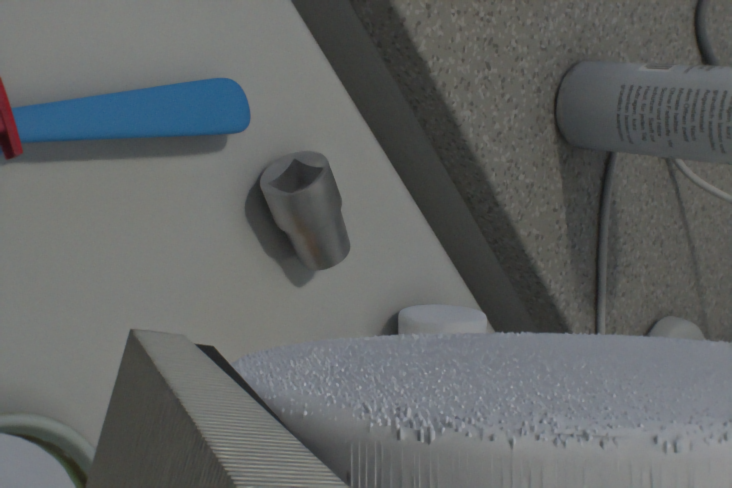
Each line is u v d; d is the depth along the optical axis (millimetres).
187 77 398
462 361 64
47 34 355
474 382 55
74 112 351
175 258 407
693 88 499
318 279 464
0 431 346
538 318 614
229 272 427
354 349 71
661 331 658
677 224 674
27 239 361
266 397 52
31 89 354
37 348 370
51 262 369
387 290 498
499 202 538
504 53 519
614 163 599
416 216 505
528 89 538
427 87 494
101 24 369
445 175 553
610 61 589
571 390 52
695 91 498
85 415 388
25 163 356
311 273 461
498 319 653
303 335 463
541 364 63
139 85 384
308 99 444
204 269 418
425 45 477
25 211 359
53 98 360
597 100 535
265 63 425
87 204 376
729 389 53
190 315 416
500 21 513
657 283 666
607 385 54
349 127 464
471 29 498
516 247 563
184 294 413
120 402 53
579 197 587
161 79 390
